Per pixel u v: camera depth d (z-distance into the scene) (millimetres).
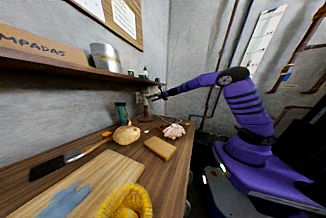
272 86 671
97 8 309
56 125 289
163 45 827
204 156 1065
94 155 257
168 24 827
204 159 1018
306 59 556
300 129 340
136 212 113
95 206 134
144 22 545
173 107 1167
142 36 536
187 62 878
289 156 362
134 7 443
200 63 830
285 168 342
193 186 728
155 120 567
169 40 876
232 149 398
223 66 760
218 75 310
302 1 490
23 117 230
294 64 585
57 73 245
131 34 460
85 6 280
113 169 197
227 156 404
